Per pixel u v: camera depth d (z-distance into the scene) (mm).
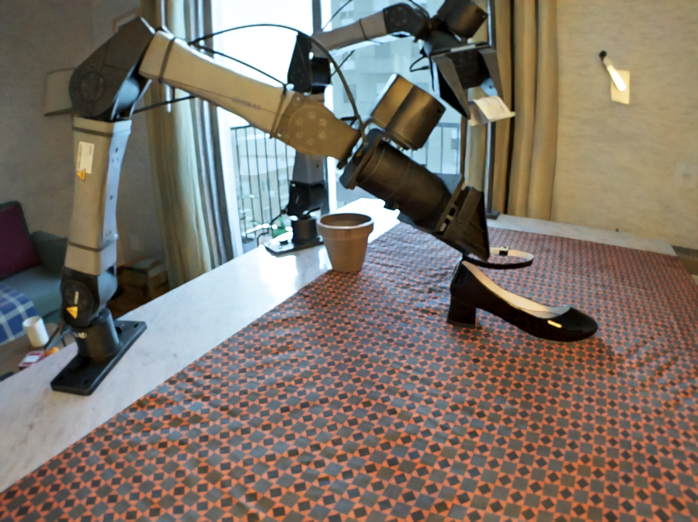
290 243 966
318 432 423
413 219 504
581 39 1177
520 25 1097
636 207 1283
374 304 692
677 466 315
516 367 509
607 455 348
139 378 508
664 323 568
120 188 2819
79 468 350
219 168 2337
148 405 457
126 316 670
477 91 1247
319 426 431
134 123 2494
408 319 641
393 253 911
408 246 950
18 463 345
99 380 489
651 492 294
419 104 422
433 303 687
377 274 807
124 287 2867
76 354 536
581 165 1345
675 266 784
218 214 2433
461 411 442
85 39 2397
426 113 426
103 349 523
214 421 437
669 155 1156
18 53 2037
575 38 1187
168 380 505
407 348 567
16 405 431
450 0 603
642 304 635
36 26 2087
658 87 1099
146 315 674
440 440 403
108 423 421
